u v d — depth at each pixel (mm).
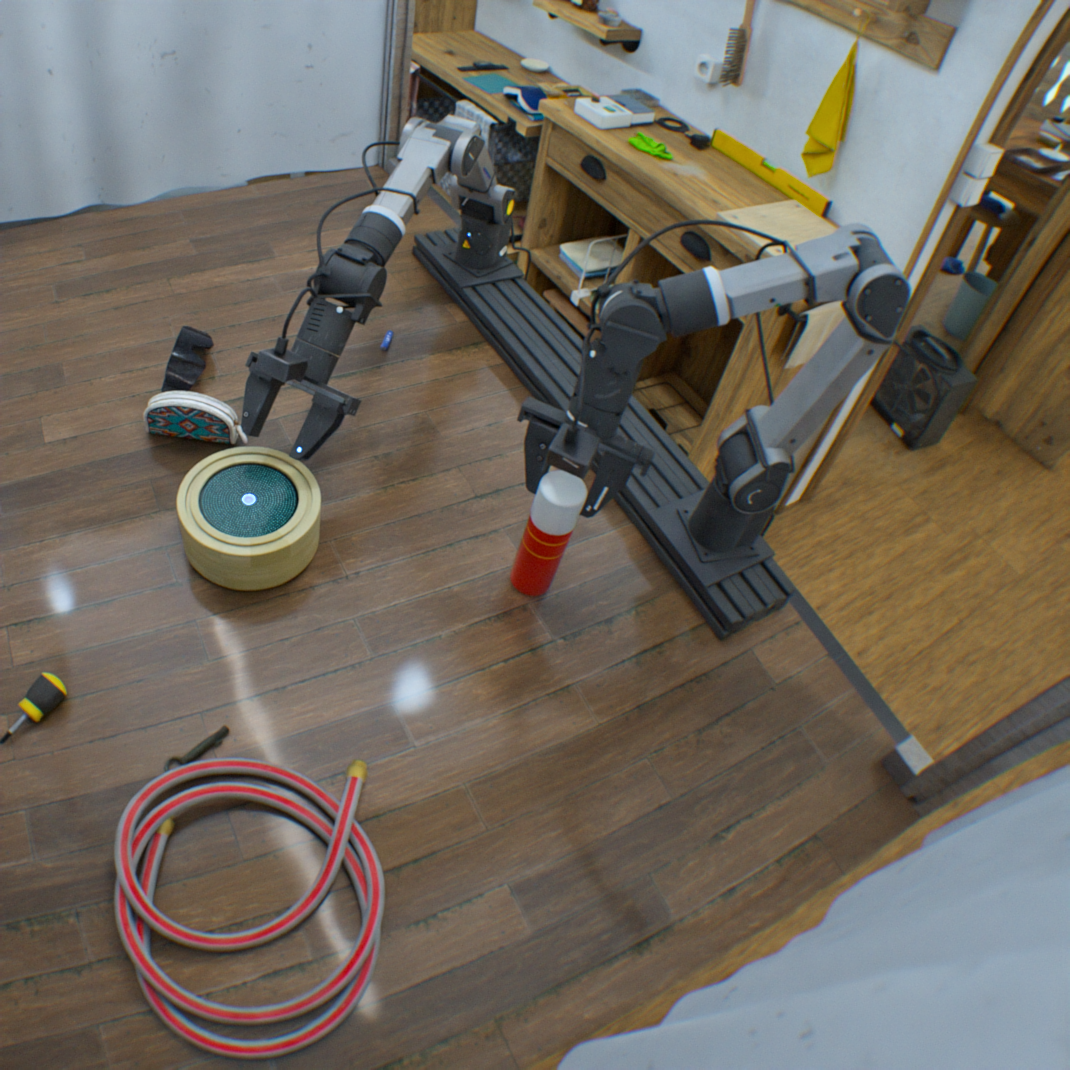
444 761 797
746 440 869
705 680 854
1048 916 274
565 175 2120
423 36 2788
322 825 732
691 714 823
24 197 1561
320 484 1081
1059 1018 193
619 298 747
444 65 2553
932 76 1332
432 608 938
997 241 3027
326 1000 605
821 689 832
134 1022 597
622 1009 596
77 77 1441
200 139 1611
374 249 959
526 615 929
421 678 870
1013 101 1269
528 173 2662
